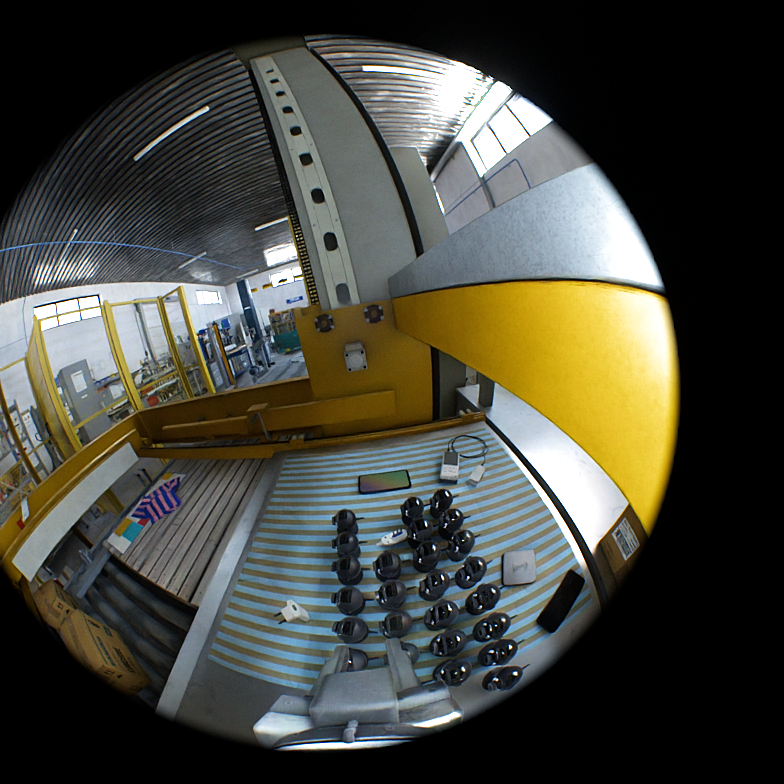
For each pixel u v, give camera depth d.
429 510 0.457
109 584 0.408
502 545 0.280
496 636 0.091
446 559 0.319
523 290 0.118
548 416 0.114
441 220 0.714
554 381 0.104
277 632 0.242
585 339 0.063
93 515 1.348
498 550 0.275
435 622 0.173
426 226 0.746
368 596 0.298
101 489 0.678
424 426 0.778
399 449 0.724
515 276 0.119
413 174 0.627
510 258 0.115
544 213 0.053
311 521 0.525
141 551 0.539
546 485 0.342
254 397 1.208
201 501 0.835
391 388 0.850
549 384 0.111
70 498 0.475
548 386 0.112
